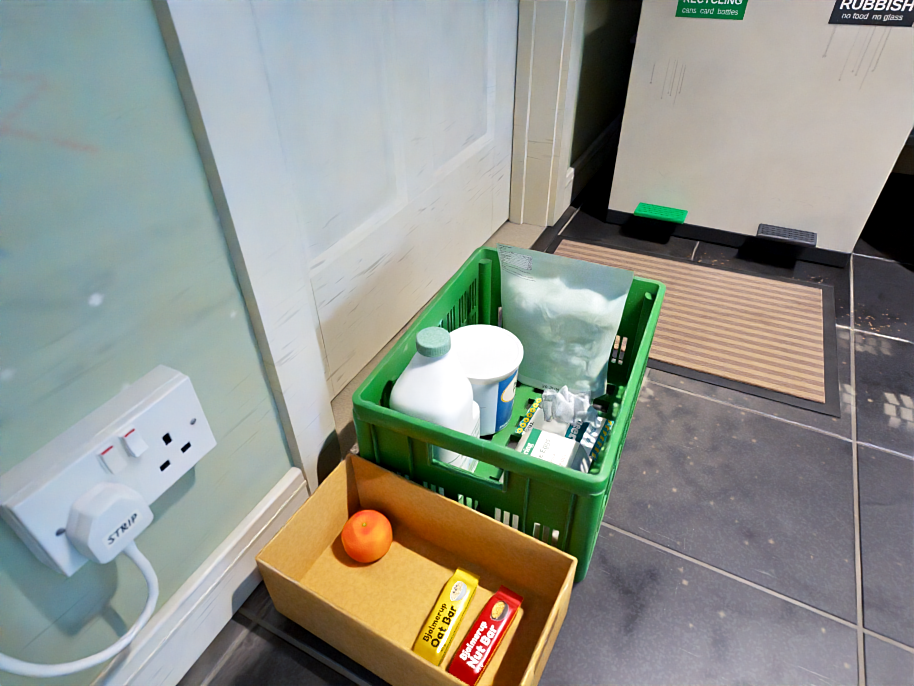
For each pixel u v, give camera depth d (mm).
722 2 1070
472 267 910
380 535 696
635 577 698
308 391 675
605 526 753
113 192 418
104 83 393
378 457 706
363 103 799
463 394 677
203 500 591
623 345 1035
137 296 458
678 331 1064
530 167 1337
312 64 693
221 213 504
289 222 566
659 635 645
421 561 714
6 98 347
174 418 482
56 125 374
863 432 873
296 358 636
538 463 584
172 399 475
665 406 922
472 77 1063
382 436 683
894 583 690
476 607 668
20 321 387
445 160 1073
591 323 829
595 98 1484
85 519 414
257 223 528
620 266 1248
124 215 430
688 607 669
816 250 1232
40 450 422
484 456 611
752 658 626
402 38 833
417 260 1061
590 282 811
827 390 941
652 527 751
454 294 867
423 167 987
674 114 1211
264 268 553
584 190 1572
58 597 473
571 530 630
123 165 419
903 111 1040
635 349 903
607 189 1573
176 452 495
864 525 750
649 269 1236
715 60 1125
